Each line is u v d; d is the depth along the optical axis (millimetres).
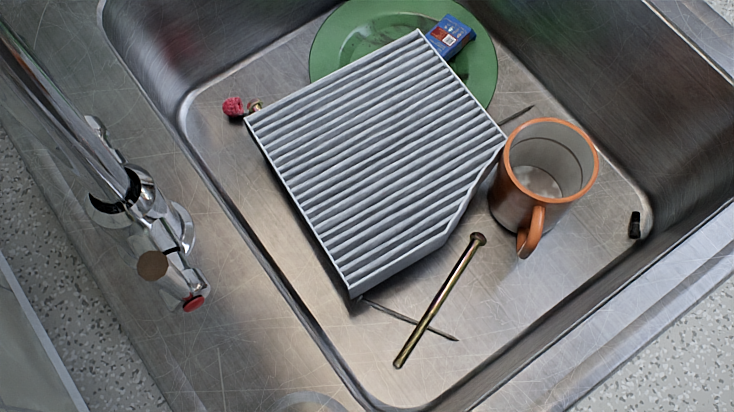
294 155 600
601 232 637
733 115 516
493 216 642
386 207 581
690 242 451
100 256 441
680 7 524
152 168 467
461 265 609
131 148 473
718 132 536
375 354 592
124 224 371
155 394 413
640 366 423
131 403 411
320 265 622
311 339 424
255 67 701
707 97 527
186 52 642
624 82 595
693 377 420
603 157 667
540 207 557
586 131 675
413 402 577
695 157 571
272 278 441
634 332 427
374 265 548
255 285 437
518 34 685
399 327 601
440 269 621
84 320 430
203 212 456
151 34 594
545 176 651
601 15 575
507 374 427
